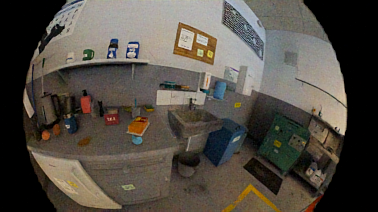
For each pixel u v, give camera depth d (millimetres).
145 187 485
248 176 1098
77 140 258
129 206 554
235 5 737
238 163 1389
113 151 302
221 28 880
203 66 999
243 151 1712
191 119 1068
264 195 697
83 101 456
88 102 490
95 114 496
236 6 751
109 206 392
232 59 1163
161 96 907
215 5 686
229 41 1015
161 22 606
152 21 568
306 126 883
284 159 981
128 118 579
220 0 658
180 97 1012
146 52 683
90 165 259
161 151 392
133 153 329
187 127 712
